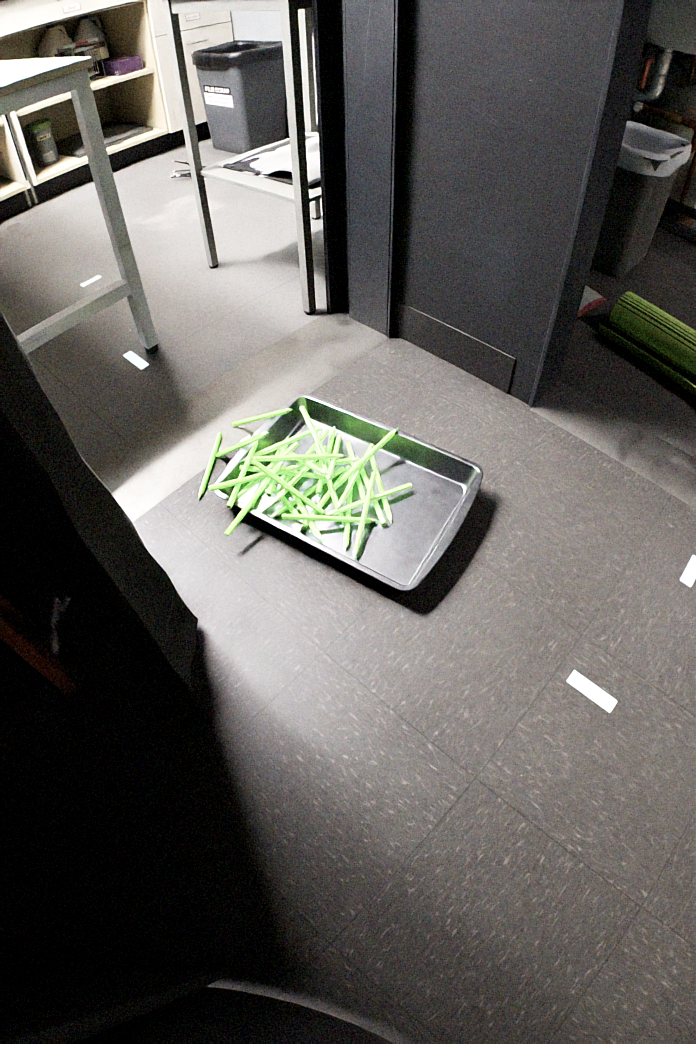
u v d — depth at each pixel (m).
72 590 0.903
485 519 1.051
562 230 0.919
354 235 1.250
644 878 0.666
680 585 0.951
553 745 0.795
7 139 1.879
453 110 0.902
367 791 0.767
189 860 0.708
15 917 0.644
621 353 1.364
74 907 0.660
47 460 0.518
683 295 1.561
